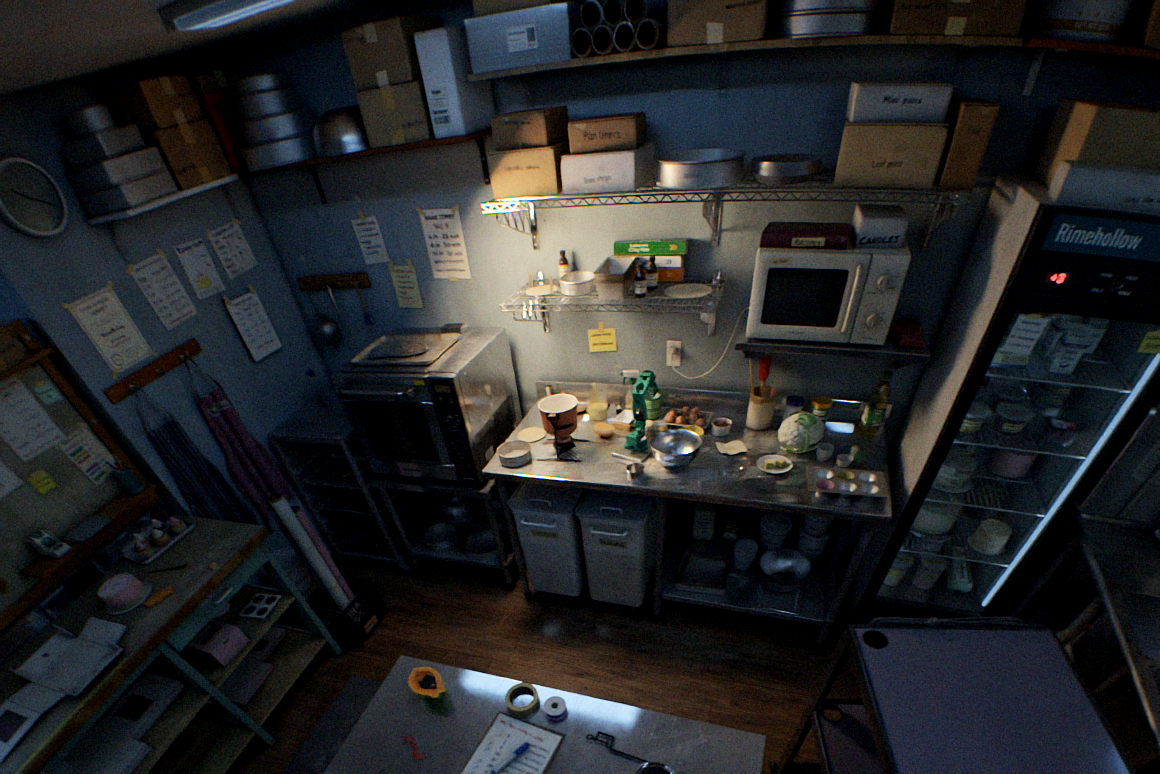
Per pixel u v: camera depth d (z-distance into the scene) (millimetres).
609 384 2555
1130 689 1462
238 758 2590
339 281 2549
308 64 1842
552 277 2265
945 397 1748
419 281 2453
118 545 2299
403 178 2105
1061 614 2639
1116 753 1100
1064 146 1244
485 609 3071
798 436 2090
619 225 2026
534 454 2391
